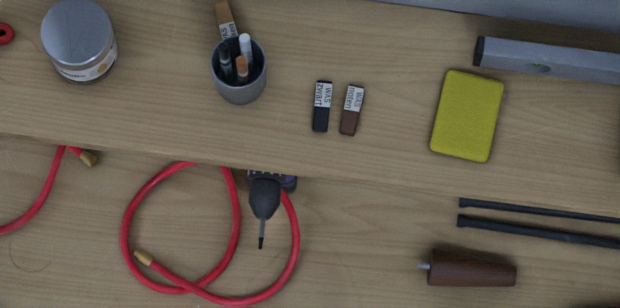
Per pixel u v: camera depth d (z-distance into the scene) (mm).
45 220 2476
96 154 2499
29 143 2503
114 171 2493
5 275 2458
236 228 2461
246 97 2052
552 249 2467
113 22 2105
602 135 2072
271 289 2441
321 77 2089
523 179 2059
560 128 2074
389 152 2067
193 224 2475
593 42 2099
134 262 2452
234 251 2457
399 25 2104
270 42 2099
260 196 2283
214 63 2041
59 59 2008
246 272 2459
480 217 2478
